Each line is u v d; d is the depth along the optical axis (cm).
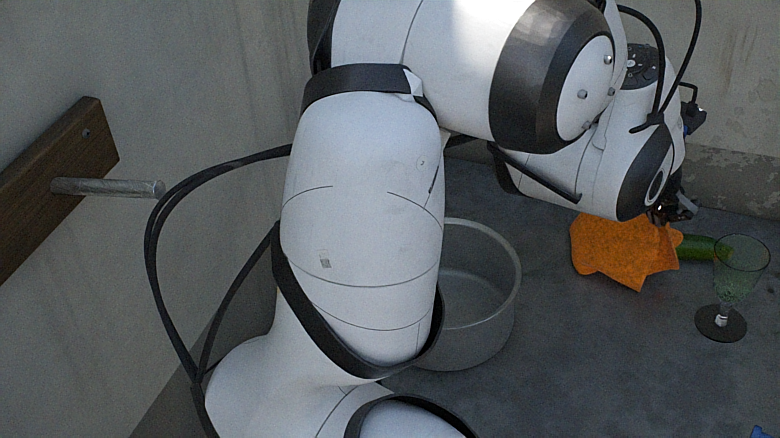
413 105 53.6
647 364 111.4
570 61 50.2
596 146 88.2
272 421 64.2
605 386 109.3
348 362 56.8
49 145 70.2
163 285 94.5
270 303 122.1
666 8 114.4
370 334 56.3
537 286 122.4
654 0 114.3
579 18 50.9
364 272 53.7
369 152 50.9
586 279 123.0
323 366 58.0
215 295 106.2
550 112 51.0
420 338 59.4
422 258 55.2
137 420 95.2
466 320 118.5
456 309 120.1
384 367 56.9
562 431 104.8
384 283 54.4
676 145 96.3
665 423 104.8
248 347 69.4
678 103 91.7
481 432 105.4
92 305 83.2
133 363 92.1
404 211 52.6
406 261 54.3
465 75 52.4
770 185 126.1
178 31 87.3
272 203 116.0
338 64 57.3
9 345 73.4
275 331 61.3
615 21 65.6
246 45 100.8
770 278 121.0
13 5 66.1
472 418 107.0
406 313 56.7
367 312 55.3
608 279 122.7
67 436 83.8
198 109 93.8
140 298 90.8
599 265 121.1
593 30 51.3
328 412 64.7
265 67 106.3
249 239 111.8
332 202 52.1
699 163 128.1
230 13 96.0
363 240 52.7
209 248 102.4
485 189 138.6
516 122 51.8
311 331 56.9
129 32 79.9
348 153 51.0
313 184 52.5
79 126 73.0
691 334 114.6
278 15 106.7
